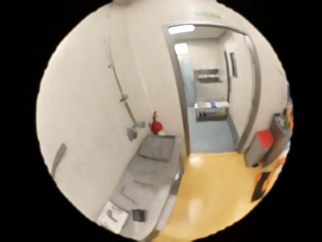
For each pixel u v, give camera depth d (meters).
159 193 0.400
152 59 0.795
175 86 0.907
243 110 1.010
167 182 0.467
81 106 0.351
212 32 1.303
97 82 0.450
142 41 0.682
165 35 0.596
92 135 0.422
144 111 1.029
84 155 0.331
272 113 0.508
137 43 0.704
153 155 0.698
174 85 0.904
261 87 0.494
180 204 0.755
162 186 0.445
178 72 0.808
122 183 0.480
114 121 0.616
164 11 0.359
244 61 0.621
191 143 1.790
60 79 0.148
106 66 0.497
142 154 0.672
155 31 0.582
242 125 1.045
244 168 0.832
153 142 0.839
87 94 0.387
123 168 0.634
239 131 1.155
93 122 0.438
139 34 0.626
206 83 2.971
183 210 0.642
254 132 0.830
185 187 1.008
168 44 0.656
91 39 0.245
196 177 1.113
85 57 0.288
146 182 0.478
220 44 1.784
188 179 1.122
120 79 0.662
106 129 0.538
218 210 0.412
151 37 0.637
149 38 0.648
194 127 2.217
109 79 0.550
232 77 1.299
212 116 2.192
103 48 0.408
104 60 0.462
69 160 0.204
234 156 1.152
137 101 0.905
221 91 2.919
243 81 0.862
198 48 2.287
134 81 0.848
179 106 1.029
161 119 1.221
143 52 0.764
